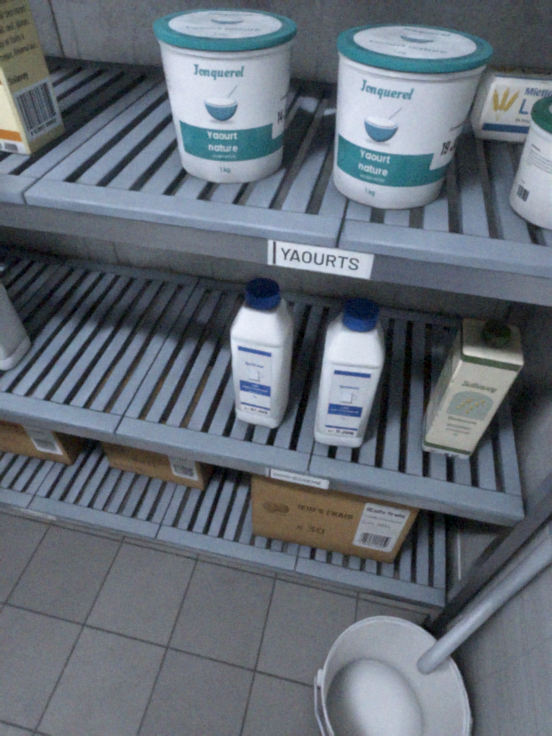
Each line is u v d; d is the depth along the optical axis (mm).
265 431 772
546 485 638
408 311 984
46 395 817
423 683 959
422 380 854
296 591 1142
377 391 835
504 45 663
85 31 769
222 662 1039
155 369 860
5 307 804
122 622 1089
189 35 405
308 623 1095
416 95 382
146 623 1088
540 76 546
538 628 707
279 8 690
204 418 788
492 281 432
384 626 923
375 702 992
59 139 569
